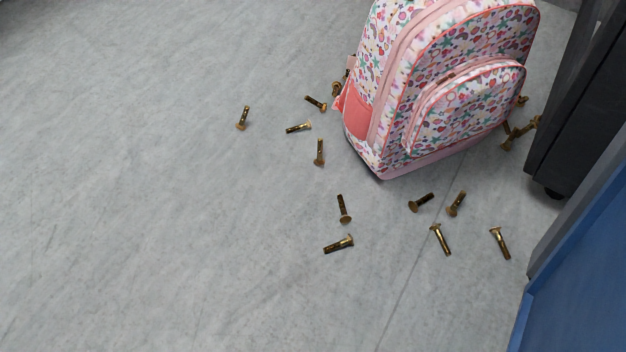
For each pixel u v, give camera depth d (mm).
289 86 1249
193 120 1174
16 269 939
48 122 1162
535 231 1010
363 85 985
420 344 869
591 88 845
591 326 552
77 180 1064
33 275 933
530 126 1164
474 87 891
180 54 1313
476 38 871
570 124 903
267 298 914
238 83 1252
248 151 1121
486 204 1047
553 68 1308
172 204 1033
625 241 564
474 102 914
